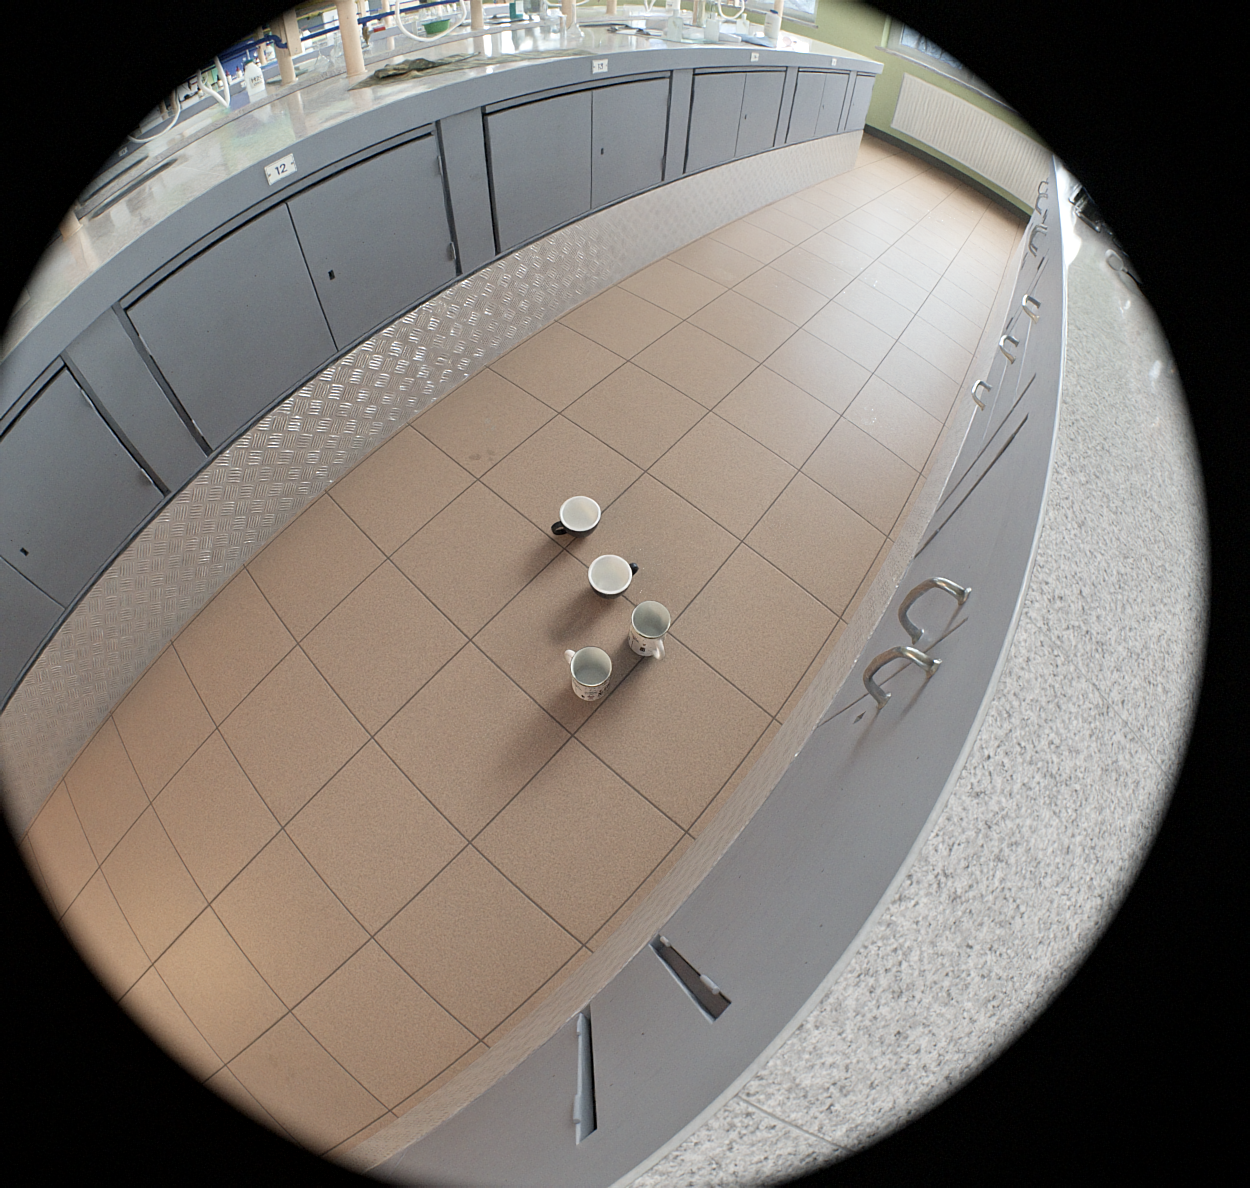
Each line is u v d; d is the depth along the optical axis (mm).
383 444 1453
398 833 997
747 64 1342
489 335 1525
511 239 1323
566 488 1377
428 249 1146
